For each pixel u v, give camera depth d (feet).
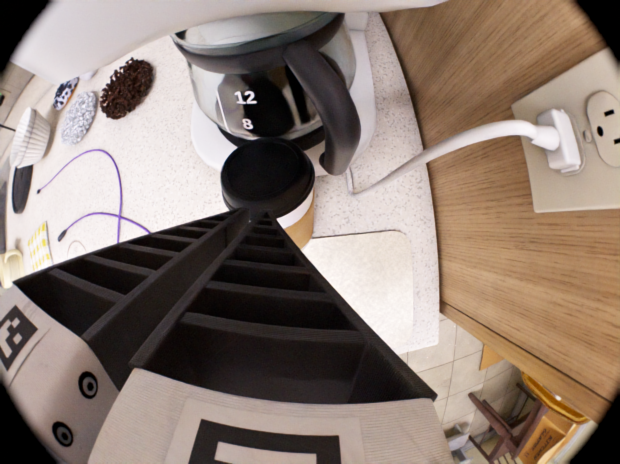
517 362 0.392
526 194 0.385
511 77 0.325
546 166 0.295
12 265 0.714
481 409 3.180
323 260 0.849
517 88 0.322
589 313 0.187
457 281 0.738
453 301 0.767
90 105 0.797
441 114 0.683
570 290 0.253
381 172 0.856
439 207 0.829
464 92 0.523
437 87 0.654
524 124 0.193
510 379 3.876
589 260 0.206
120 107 0.764
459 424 3.893
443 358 3.875
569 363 0.206
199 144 0.725
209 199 0.861
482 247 0.584
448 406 3.887
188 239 0.225
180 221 0.862
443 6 0.425
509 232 0.460
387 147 0.855
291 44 0.308
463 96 0.534
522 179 0.390
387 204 0.857
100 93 0.858
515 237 0.439
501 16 0.249
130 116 0.859
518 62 0.282
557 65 0.178
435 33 0.537
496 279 0.520
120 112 0.789
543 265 0.342
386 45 0.850
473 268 0.636
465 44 0.429
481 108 0.474
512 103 0.356
